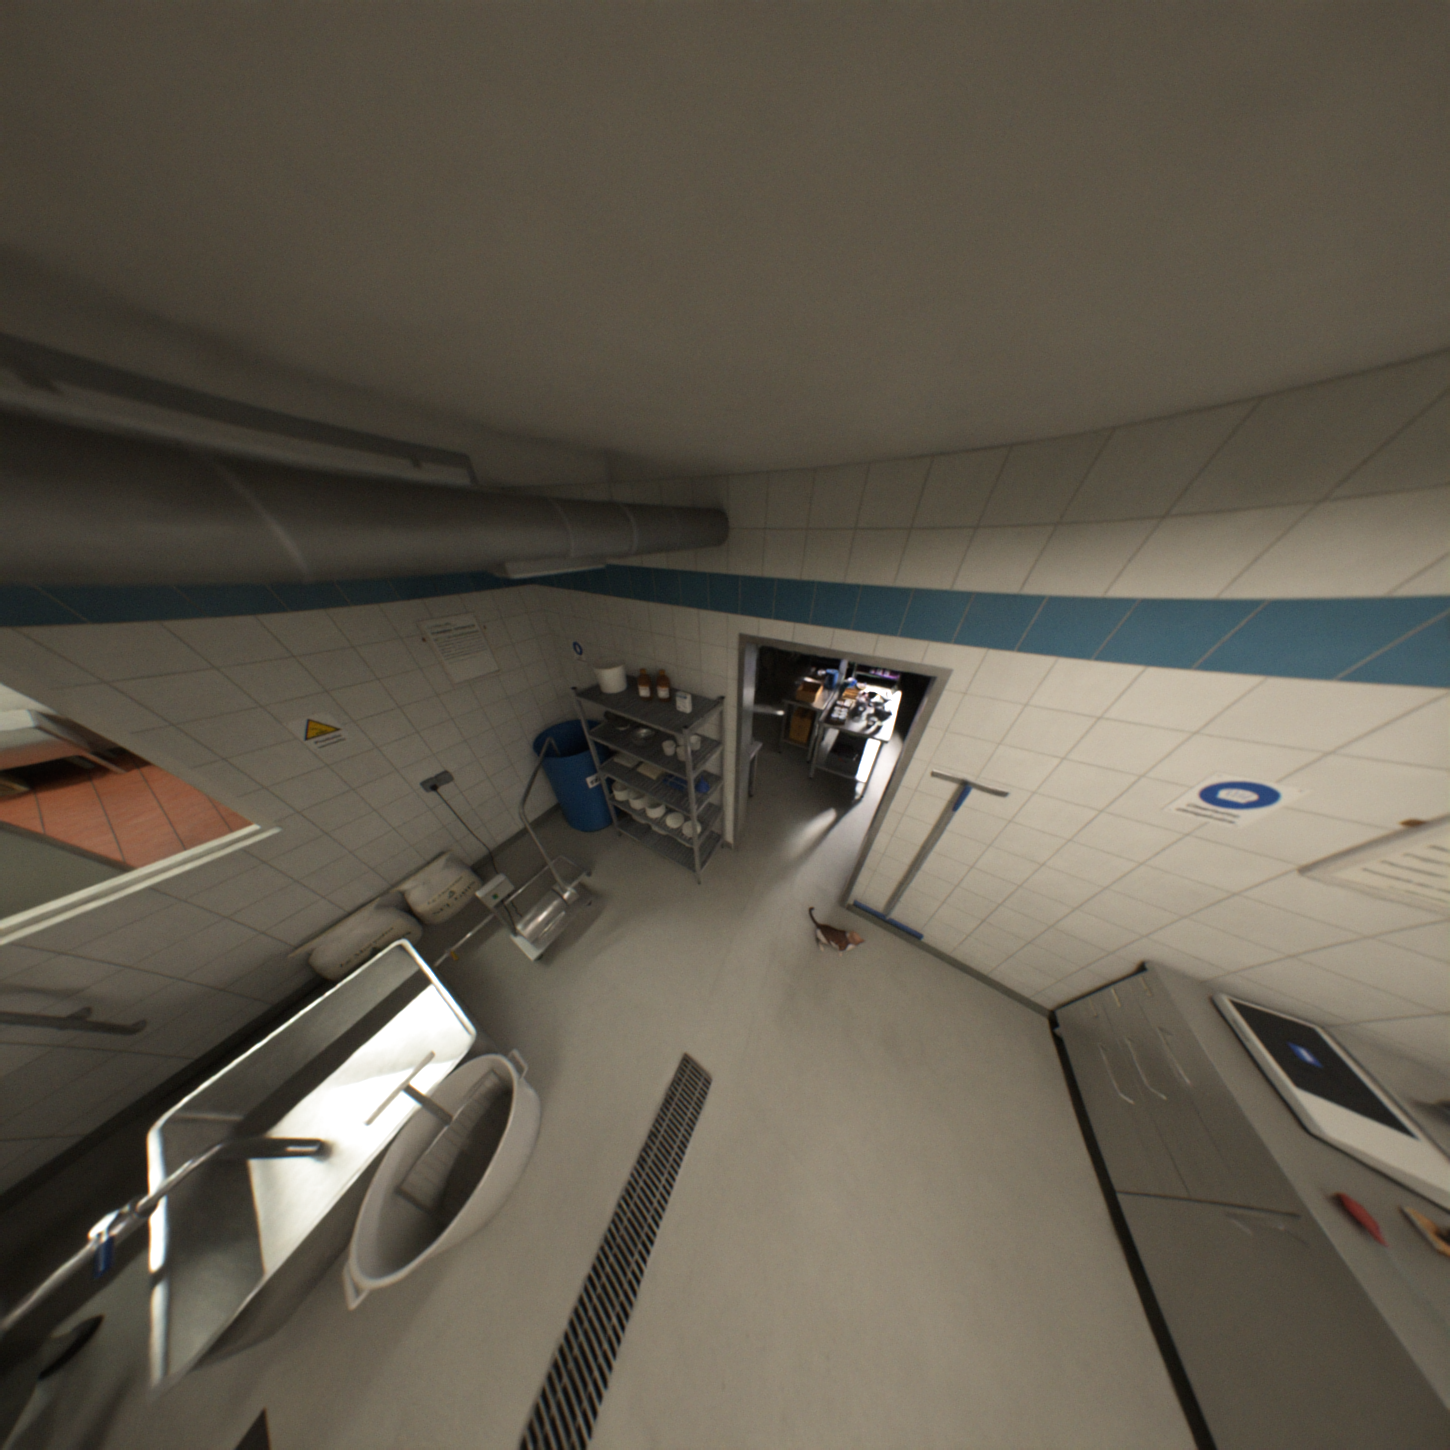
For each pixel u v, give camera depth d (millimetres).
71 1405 1378
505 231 262
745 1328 1310
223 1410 1320
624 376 469
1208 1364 1224
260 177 258
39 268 426
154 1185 1411
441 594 2042
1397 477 796
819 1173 1534
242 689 1578
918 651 1346
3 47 232
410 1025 1910
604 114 195
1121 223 281
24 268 434
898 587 1270
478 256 285
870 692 3475
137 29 206
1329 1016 1332
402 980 2071
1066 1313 1375
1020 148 220
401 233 276
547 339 388
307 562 538
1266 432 818
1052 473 961
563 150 211
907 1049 1852
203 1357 1195
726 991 2053
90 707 1371
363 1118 1663
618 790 2824
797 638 1592
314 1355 1347
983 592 1151
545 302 329
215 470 475
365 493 570
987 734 1371
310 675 1714
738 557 1543
